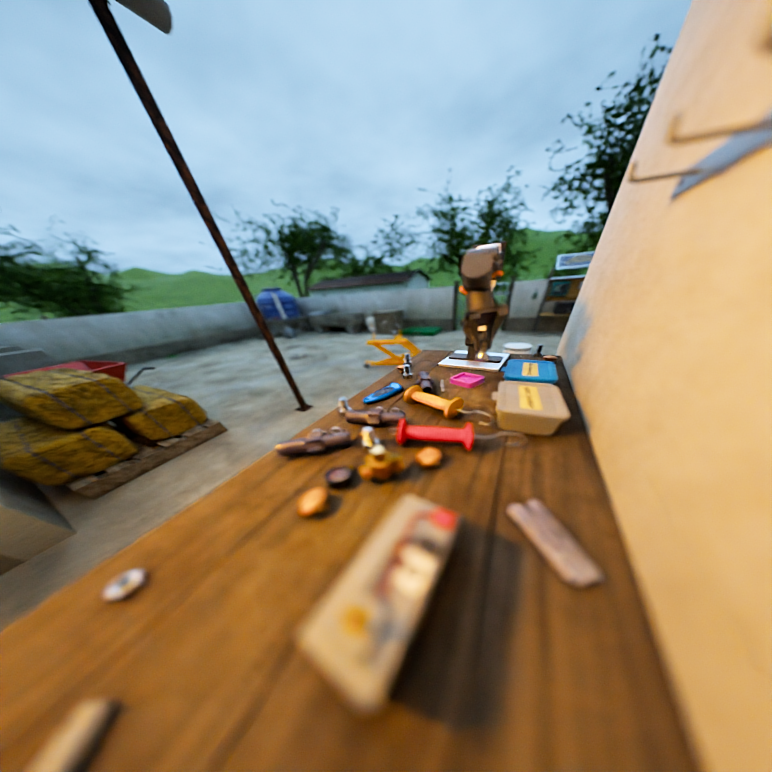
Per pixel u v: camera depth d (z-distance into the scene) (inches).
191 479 55.39
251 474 16.37
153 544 12.08
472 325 19.46
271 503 13.94
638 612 8.34
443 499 13.32
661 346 11.66
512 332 180.80
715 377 8.19
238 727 6.73
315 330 268.95
